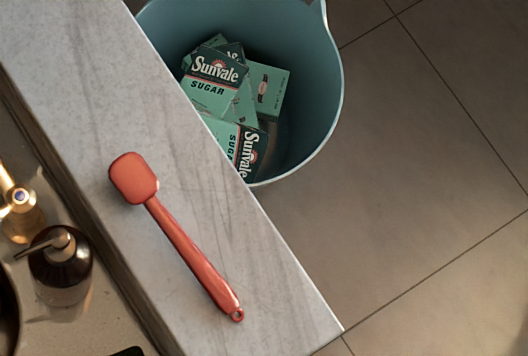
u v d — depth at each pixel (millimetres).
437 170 2522
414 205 2491
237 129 2216
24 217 1443
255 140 2230
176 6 2382
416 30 2641
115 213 1428
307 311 1396
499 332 2398
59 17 1519
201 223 1429
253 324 1387
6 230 1508
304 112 2442
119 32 1515
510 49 2636
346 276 2427
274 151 2516
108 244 1440
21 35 1507
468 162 2532
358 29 2634
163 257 1411
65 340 1467
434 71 2606
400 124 2556
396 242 2459
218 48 2341
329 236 2457
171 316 1386
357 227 2467
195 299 1395
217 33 2494
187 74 2259
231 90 2249
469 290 2428
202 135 1470
